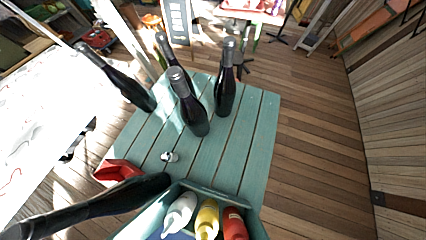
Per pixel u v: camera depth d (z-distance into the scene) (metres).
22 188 0.309
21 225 0.079
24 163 0.318
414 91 0.823
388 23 1.143
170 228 0.175
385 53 1.105
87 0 1.943
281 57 1.694
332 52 1.769
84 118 0.431
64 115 0.395
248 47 1.804
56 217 0.099
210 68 1.592
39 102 0.429
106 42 1.729
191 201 0.269
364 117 1.157
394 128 0.886
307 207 0.889
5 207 0.285
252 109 0.459
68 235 0.819
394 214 0.735
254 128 0.440
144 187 0.220
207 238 0.178
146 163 0.379
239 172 0.364
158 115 0.456
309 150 1.091
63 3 1.899
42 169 0.349
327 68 1.595
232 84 0.273
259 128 0.425
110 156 0.389
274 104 0.468
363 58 1.337
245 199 0.328
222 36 1.960
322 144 1.112
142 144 0.407
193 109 0.233
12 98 0.446
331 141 1.123
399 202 0.727
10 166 0.314
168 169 0.370
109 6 0.605
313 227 0.829
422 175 0.672
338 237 0.792
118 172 0.362
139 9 2.716
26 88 0.471
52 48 0.620
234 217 0.245
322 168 1.015
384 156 0.898
